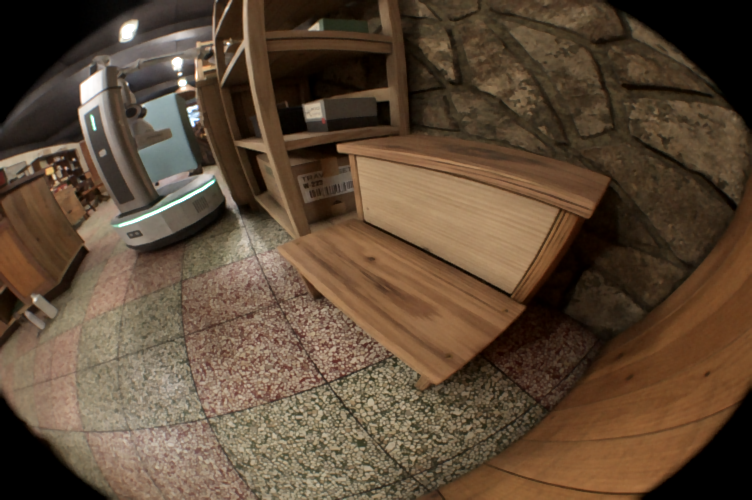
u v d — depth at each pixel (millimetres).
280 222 779
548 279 509
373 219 517
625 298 343
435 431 327
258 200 988
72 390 249
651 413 78
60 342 399
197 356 474
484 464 236
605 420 140
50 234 595
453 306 337
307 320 575
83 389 277
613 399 174
